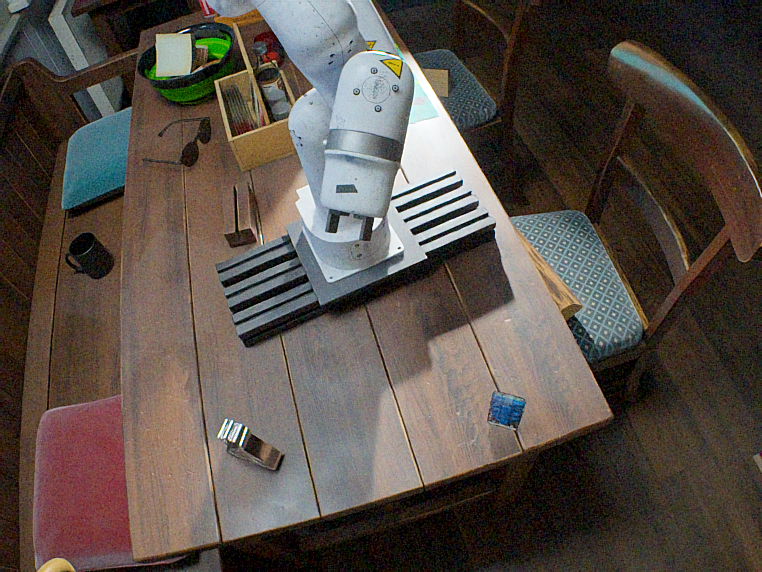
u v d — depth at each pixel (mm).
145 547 660
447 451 698
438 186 907
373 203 513
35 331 1251
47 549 846
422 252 826
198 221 984
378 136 493
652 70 903
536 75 2305
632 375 1219
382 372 773
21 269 1296
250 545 934
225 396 778
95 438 953
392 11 2751
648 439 1377
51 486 905
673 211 1800
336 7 472
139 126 1187
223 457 725
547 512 1311
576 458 1379
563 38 2462
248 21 1385
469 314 809
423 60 1623
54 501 887
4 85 1359
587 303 1083
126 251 966
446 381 754
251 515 676
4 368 1107
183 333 849
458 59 1630
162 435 753
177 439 747
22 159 1420
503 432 703
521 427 703
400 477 686
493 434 703
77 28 1955
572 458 1381
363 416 739
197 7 2000
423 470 687
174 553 656
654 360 1504
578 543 1255
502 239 880
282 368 794
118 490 892
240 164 1026
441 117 1068
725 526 1208
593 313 1070
